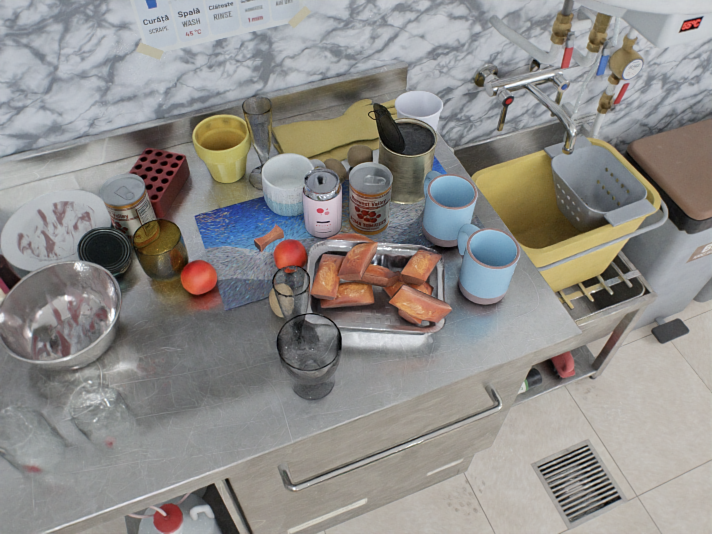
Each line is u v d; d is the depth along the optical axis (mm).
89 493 826
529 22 1394
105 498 823
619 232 1418
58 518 805
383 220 1085
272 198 1092
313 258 1022
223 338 977
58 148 1149
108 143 1181
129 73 1119
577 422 1859
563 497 1720
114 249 1033
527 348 975
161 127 1201
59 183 1177
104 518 826
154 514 1282
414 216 1135
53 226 1105
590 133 1725
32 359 927
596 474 1813
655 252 1728
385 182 1038
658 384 1939
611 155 1484
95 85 1110
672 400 1906
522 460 1786
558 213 1690
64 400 907
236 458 860
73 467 847
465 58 1403
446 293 1036
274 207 1108
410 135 1100
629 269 1634
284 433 884
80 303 1003
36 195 1157
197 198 1158
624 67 1502
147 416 895
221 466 853
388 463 1271
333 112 1316
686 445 1817
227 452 865
